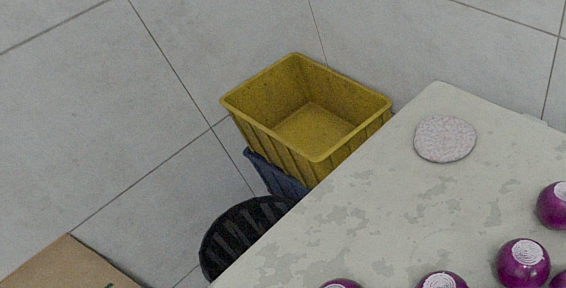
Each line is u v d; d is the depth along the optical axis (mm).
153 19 867
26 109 761
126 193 997
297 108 1258
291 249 593
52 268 915
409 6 824
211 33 983
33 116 775
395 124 728
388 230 609
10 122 751
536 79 781
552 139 704
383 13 877
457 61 859
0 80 712
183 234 1192
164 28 893
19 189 811
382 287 560
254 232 1297
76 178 889
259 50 1113
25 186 817
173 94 979
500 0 704
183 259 1234
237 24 1026
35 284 900
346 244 597
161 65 925
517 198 637
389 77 1021
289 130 1218
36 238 878
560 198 560
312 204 636
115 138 917
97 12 781
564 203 558
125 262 1080
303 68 1173
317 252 590
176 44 930
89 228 962
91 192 928
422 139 691
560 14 662
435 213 624
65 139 837
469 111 743
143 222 1070
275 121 1218
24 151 789
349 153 1006
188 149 1080
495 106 750
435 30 832
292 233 608
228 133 1158
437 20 811
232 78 1087
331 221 618
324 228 612
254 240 1317
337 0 925
